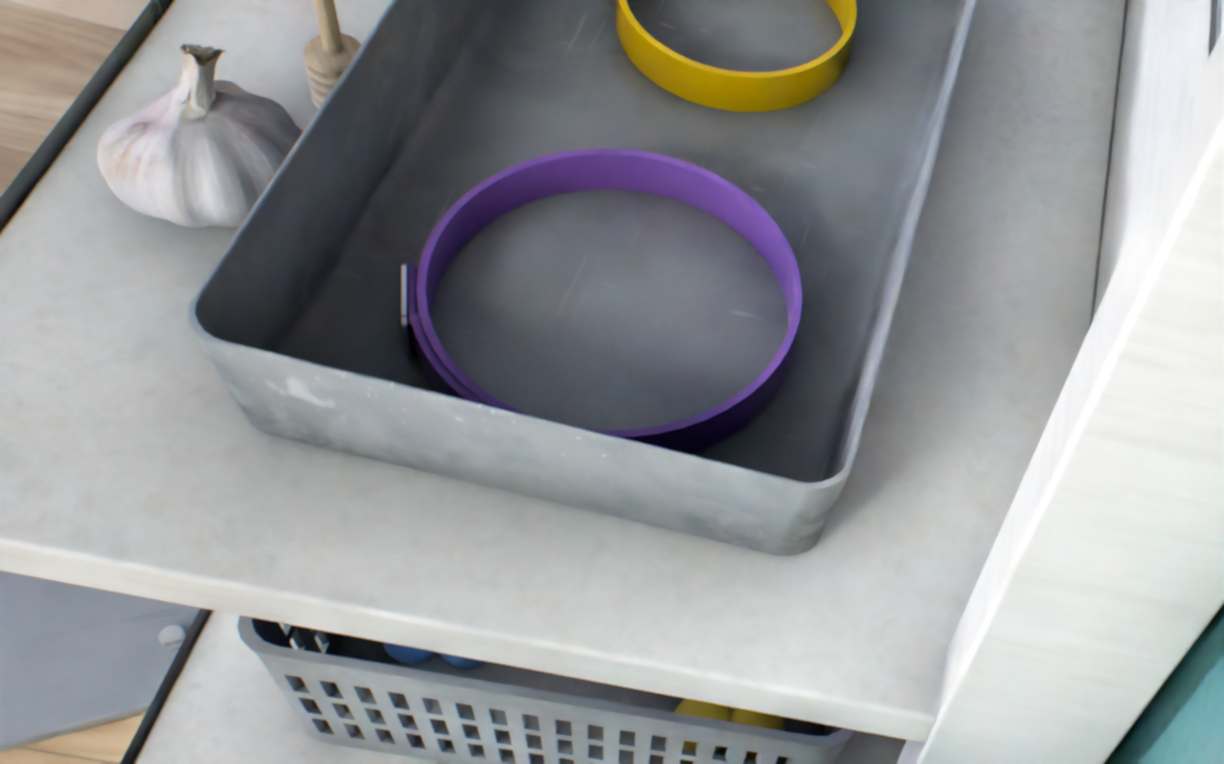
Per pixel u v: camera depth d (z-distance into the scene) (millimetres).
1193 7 538
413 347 498
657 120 594
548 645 460
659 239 560
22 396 460
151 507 451
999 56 677
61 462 452
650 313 539
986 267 600
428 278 503
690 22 632
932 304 581
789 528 474
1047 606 408
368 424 453
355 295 510
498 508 482
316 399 444
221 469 464
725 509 469
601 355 523
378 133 526
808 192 594
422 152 553
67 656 1148
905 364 560
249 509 459
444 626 455
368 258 520
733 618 481
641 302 541
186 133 481
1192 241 286
